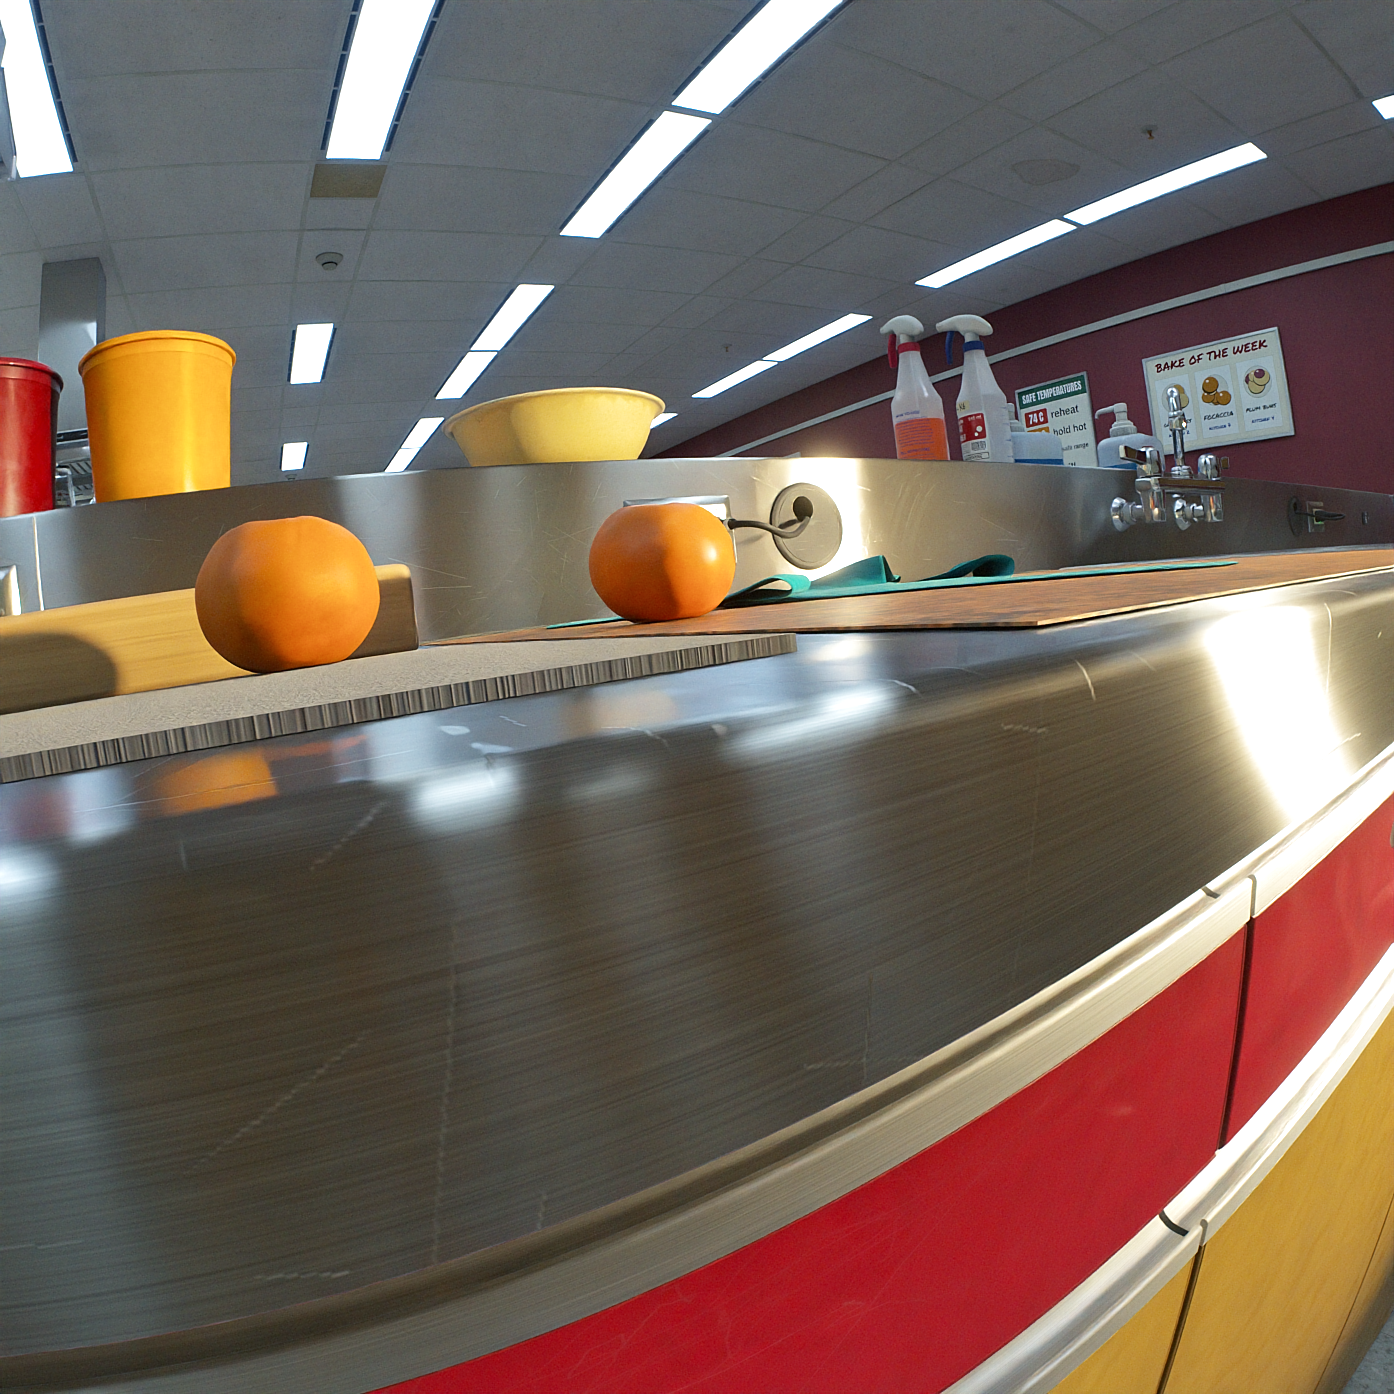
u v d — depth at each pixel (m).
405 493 0.651
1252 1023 0.170
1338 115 2.306
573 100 2.435
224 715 0.092
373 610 0.272
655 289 4.424
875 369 6.378
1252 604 0.122
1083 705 0.087
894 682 0.077
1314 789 0.128
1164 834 0.098
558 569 0.721
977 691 0.079
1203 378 4.022
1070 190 3.330
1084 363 4.710
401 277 3.707
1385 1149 0.299
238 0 1.544
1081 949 0.090
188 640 0.315
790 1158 0.100
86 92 1.674
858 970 0.072
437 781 0.056
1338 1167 0.246
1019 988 0.085
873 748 0.072
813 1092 0.071
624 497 0.749
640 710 0.075
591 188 3.130
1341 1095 0.228
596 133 2.680
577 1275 0.083
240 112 2.063
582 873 0.059
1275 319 3.564
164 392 0.639
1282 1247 0.221
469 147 2.635
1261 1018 0.173
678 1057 0.063
